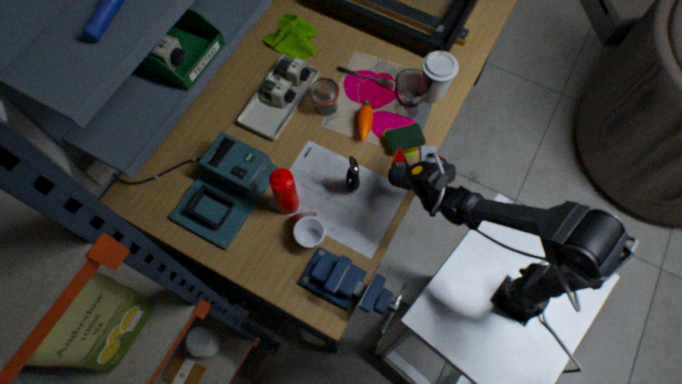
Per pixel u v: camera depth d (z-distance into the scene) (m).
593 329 1.957
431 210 0.997
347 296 1.080
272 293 1.121
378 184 1.231
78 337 0.683
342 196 1.217
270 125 1.297
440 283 1.105
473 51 1.400
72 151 1.060
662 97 1.629
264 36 1.423
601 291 1.098
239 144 1.189
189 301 0.847
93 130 1.020
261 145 1.277
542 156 2.272
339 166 1.251
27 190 0.404
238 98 1.336
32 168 0.398
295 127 1.299
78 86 0.813
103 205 0.505
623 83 1.820
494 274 1.114
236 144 1.189
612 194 2.099
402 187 1.080
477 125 2.340
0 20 0.784
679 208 1.886
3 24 0.791
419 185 0.961
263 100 1.329
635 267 2.059
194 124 1.303
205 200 1.199
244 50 1.402
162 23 0.874
